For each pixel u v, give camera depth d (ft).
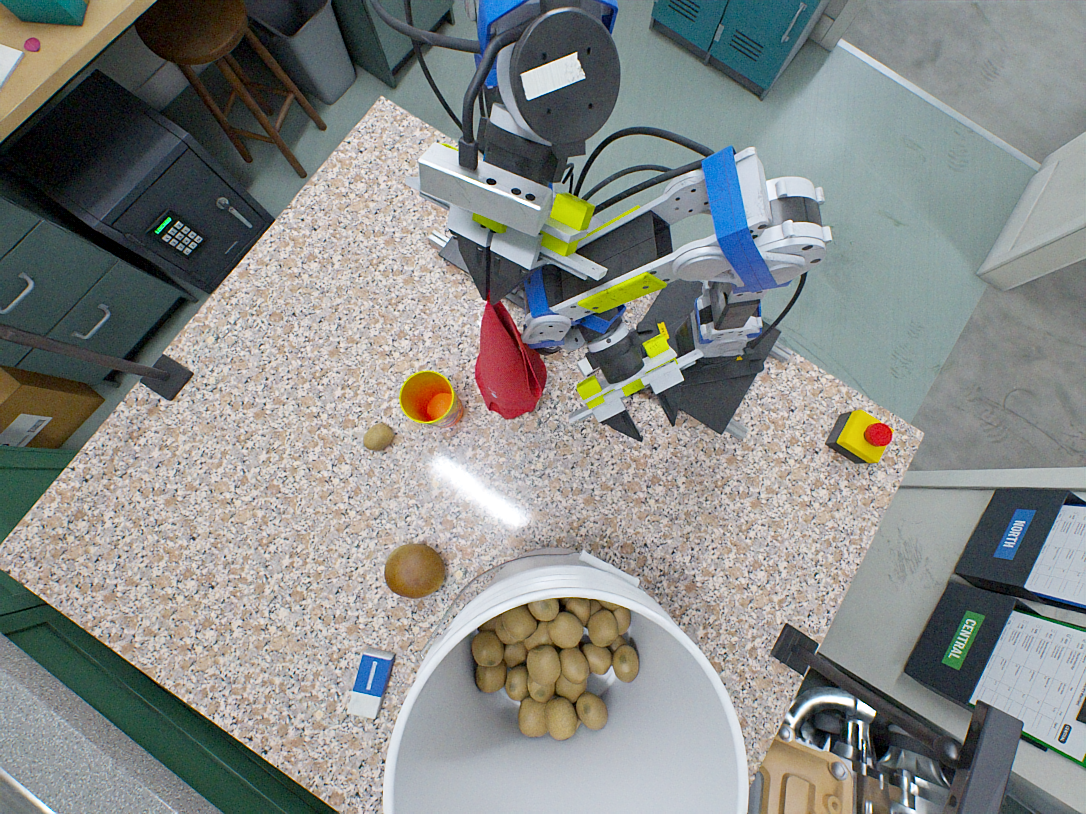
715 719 1.312
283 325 2.534
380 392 2.500
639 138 5.952
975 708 1.438
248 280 2.566
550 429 2.514
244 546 2.336
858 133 6.134
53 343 1.835
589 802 1.656
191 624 2.264
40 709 1.984
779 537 2.480
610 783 1.707
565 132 0.845
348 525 2.378
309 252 2.611
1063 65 6.496
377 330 2.556
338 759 2.200
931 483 4.333
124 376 5.125
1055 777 2.385
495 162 1.068
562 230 1.149
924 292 5.795
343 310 2.565
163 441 2.401
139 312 4.714
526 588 1.331
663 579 2.413
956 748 1.440
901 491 4.692
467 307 2.604
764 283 1.354
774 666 2.370
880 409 2.629
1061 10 6.660
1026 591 2.926
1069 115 6.359
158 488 2.361
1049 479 3.351
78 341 4.368
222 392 2.457
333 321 2.552
